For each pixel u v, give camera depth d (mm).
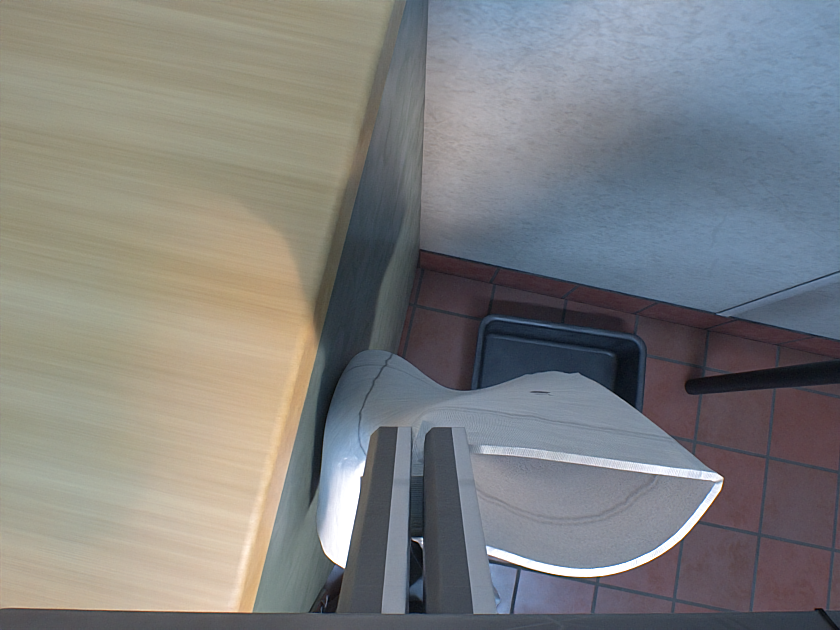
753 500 1070
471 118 550
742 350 1123
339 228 216
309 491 344
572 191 659
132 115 213
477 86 496
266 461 191
